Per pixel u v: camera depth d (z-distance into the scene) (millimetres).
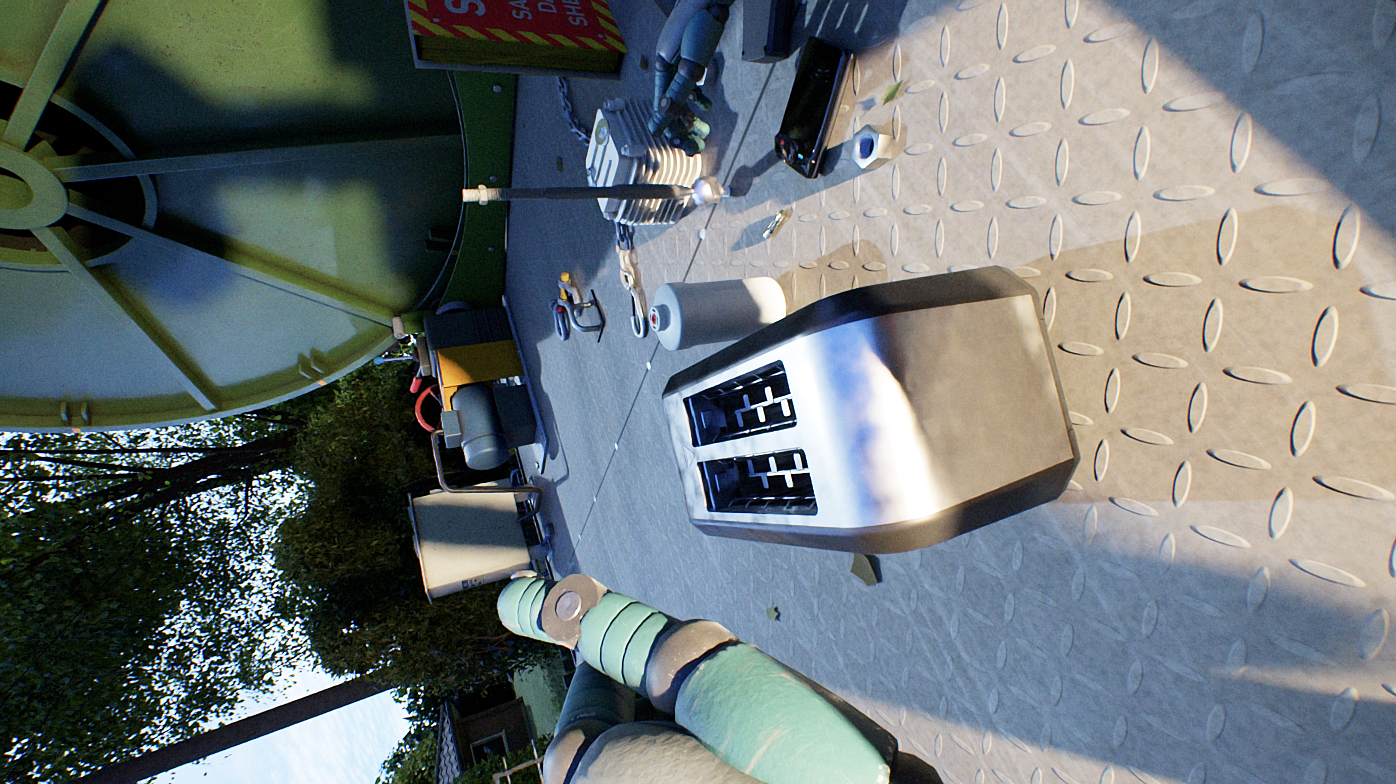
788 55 523
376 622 5704
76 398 1846
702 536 885
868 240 477
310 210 1641
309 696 6051
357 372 6737
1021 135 342
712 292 539
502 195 537
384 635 5714
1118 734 343
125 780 5191
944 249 411
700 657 108
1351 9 204
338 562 5622
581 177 1125
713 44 439
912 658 508
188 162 1331
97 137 1661
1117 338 313
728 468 452
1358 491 228
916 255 435
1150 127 279
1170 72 266
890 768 85
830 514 301
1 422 1755
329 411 6449
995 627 421
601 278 1112
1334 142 217
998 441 300
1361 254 216
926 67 394
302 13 1213
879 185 455
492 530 2119
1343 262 221
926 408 282
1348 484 231
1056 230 334
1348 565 234
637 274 945
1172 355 289
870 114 449
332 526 5943
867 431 280
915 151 417
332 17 1245
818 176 518
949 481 281
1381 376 216
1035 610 388
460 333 2004
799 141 505
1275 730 266
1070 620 364
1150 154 281
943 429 285
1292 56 223
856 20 442
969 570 436
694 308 523
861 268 490
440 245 1935
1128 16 277
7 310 1484
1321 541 242
